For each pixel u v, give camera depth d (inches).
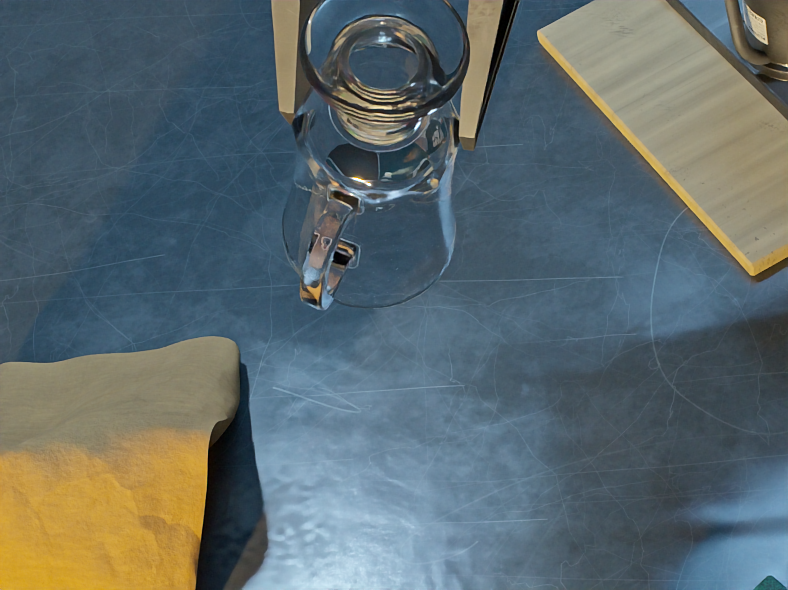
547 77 44.37
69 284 43.48
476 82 31.16
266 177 44.24
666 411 38.27
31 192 45.47
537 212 42.01
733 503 36.73
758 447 37.36
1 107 47.44
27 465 37.52
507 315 40.49
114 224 44.31
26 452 37.63
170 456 37.19
